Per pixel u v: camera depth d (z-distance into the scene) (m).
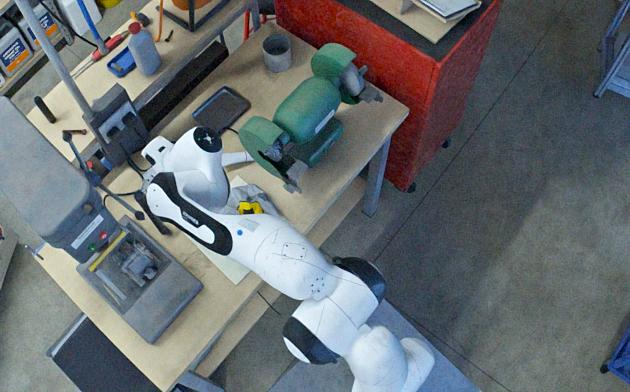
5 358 2.171
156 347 1.430
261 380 2.153
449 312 2.257
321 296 0.976
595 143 2.585
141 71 1.597
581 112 2.661
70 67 2.827
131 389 1.844
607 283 2.284
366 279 0.991
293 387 1.537
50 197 0.884
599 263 2.325
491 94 2.706
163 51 1.656
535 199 2.464
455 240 2.389
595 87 2.729
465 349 2.190
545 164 2.538
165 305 1.444
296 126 1.474
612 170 2.521
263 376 2.160
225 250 1.016
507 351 2.179
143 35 1.492
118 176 1.646
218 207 1.183
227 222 1.023
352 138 1.688
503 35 2.869
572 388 2.097
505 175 2.517
